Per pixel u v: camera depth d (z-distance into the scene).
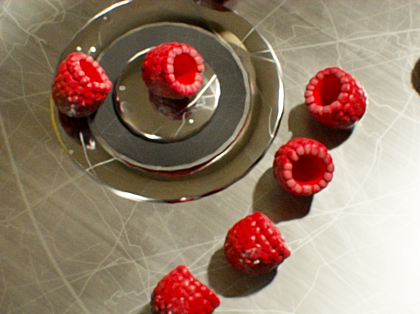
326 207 0.410
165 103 0.423
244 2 0.444
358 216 0.409
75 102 0.407
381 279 0.399
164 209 0.410
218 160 0.416
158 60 0.406
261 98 0.426
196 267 0.401
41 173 0.415
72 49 0.434
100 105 0.415
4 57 0.434
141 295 0.397
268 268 0.390
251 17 0.441
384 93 0.428
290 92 0.428
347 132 0.422
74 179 0.415
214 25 0.439
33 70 0.432
